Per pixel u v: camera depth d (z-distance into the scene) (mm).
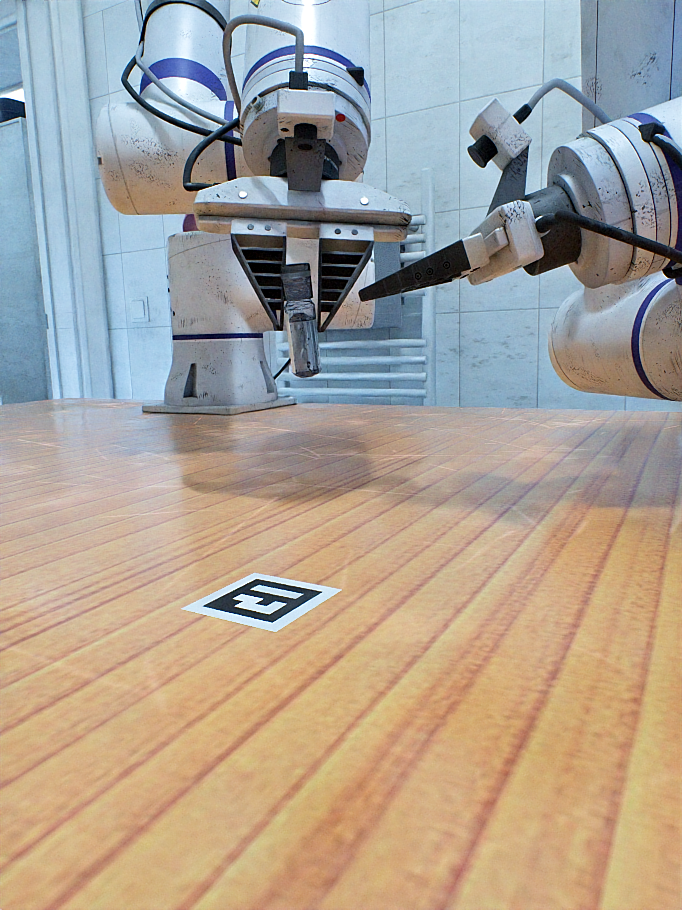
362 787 170
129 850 151
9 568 349
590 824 155
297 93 414
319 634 259
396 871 143
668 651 238
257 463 635
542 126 1539
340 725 198
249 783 173
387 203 475
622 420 876
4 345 4590
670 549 350
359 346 1750
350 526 410
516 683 219
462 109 1624
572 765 176
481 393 1707
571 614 272
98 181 2265
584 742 186
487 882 139
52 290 2256
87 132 2214
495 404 1693
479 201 1637
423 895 136
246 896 137
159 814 162
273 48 481
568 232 421
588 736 189
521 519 415
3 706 213
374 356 1742
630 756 179
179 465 636
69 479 582
